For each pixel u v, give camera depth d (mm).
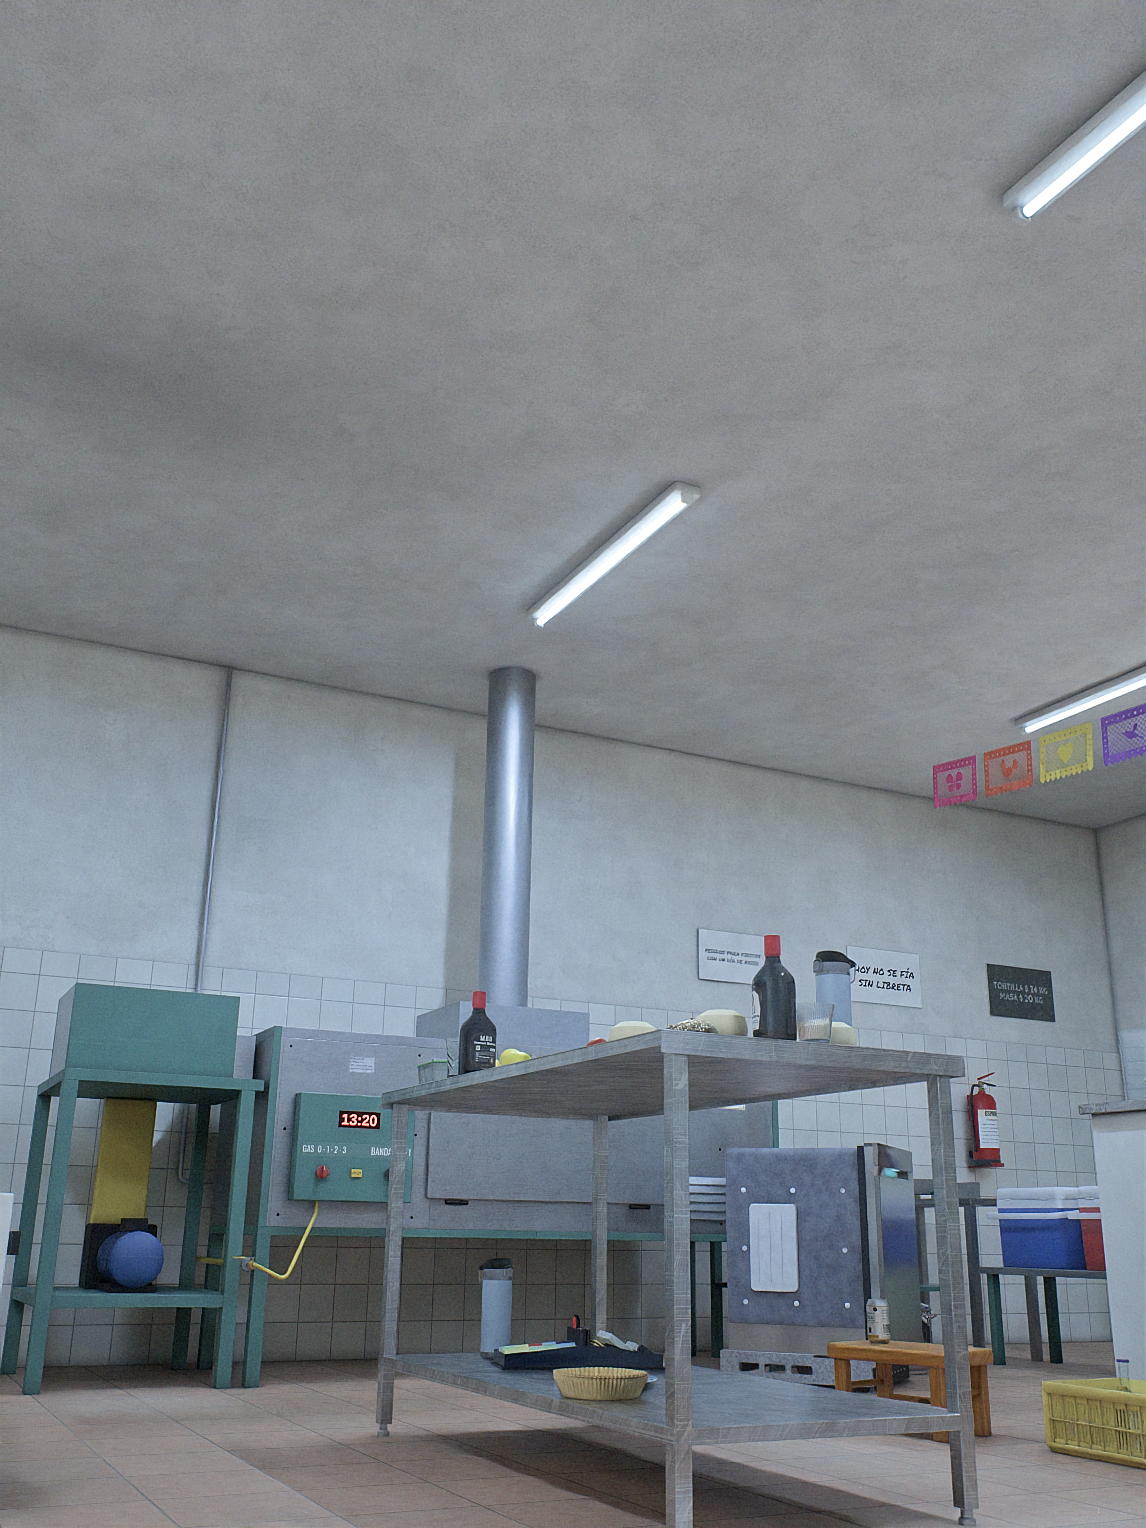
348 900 6474
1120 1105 4096
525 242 3682
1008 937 8262
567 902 6991
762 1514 2782
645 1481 3130
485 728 7052
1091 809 8433
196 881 6180
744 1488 3065
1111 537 5171
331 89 3198
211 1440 3620
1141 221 3568
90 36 3066
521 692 6430
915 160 3378
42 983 5768
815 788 7910
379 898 6546
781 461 4702
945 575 5490
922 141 3320
